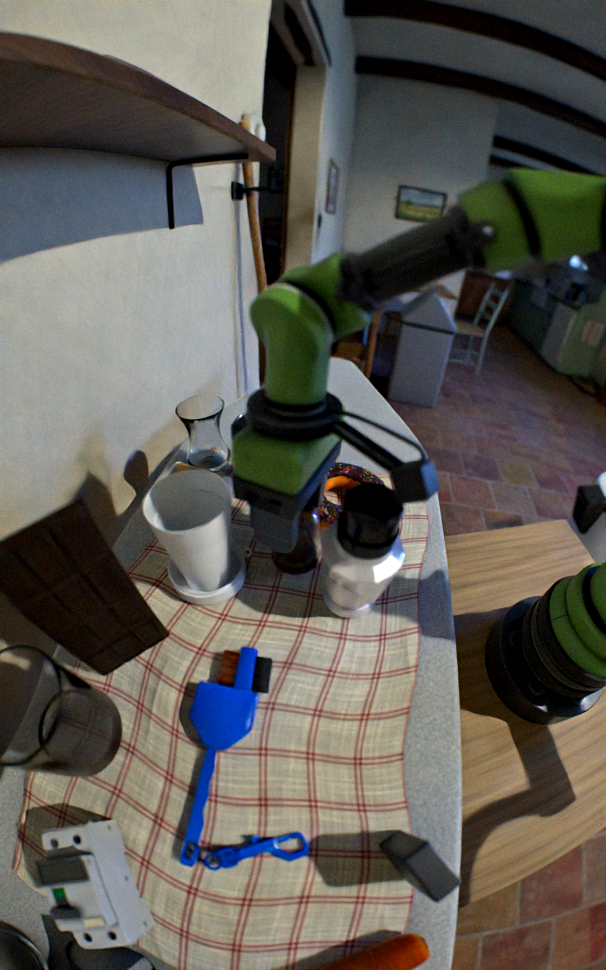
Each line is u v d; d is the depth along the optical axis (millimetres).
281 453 210
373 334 1966
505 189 105
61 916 68
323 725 234
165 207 371
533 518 1697
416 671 269
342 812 186
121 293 353
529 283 4422
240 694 232
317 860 158
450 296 2465
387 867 156
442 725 237
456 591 480
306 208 1374
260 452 214
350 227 2671
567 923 412
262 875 148
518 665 353
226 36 260
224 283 653
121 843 143
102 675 234
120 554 328
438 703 251
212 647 271
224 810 179
